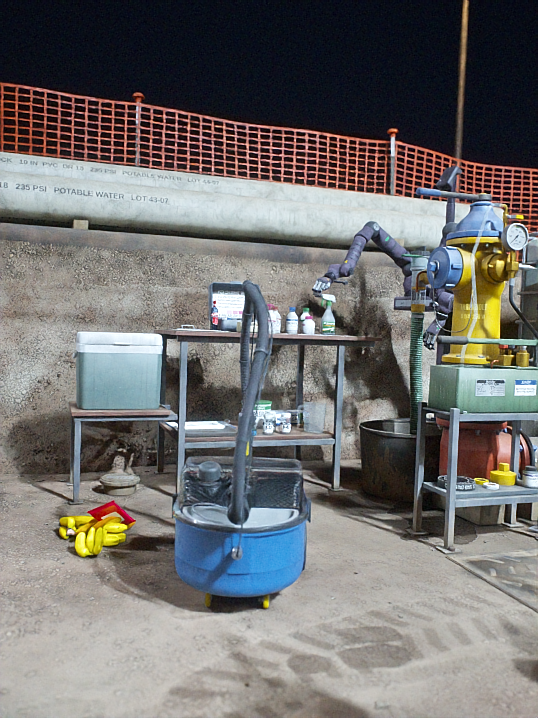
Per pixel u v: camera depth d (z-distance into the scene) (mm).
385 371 4463
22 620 1736
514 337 4898
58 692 1407
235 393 4061
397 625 1780
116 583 2001
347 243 4913
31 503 2838
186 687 1441
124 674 1488
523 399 2495
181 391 2970
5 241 3776
